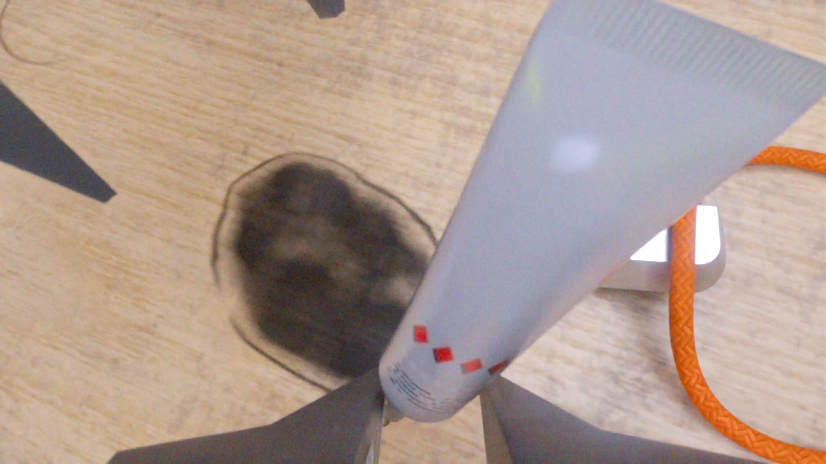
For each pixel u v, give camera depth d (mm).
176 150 244
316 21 259
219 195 234
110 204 239
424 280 93
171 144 245
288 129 241
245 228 227
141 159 244
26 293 229
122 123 252
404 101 239
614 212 72
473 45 245
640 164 67
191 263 225
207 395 206
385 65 247
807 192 207
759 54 59
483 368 97
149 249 229
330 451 83
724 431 177
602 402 190
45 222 239
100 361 215
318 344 208
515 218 74
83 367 215
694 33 57
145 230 232
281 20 262
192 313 218
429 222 220
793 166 208
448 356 96
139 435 204
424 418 112
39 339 221
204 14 268
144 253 229
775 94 62
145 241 231
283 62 253
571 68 60
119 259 229
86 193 79
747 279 199
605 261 79
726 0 238
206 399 206
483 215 75
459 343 92
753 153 68
